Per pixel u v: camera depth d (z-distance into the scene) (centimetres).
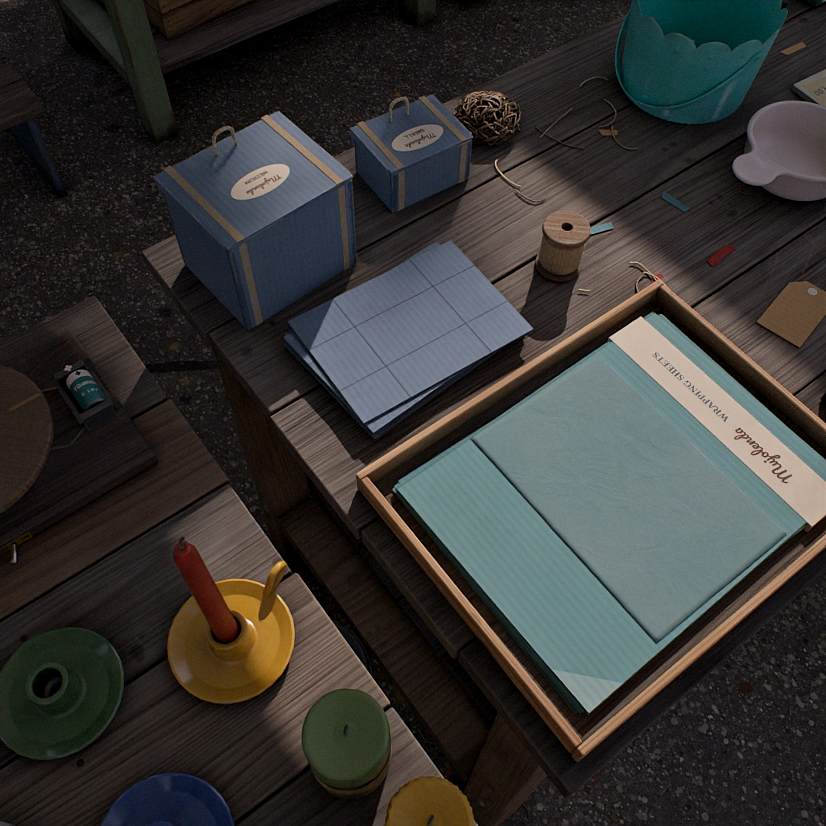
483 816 127.7
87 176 216.9
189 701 75.0
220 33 216.4
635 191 103.4
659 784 142.5
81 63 240.9
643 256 97.9
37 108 191.6
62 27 241.5
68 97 233.1
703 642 71.2
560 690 70.7
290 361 89.5
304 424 85.5
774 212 101.9
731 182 104.5
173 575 81.1
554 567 75.8
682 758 144.7
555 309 93.7
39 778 71.5
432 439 82.8
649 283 95.8
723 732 147.0
